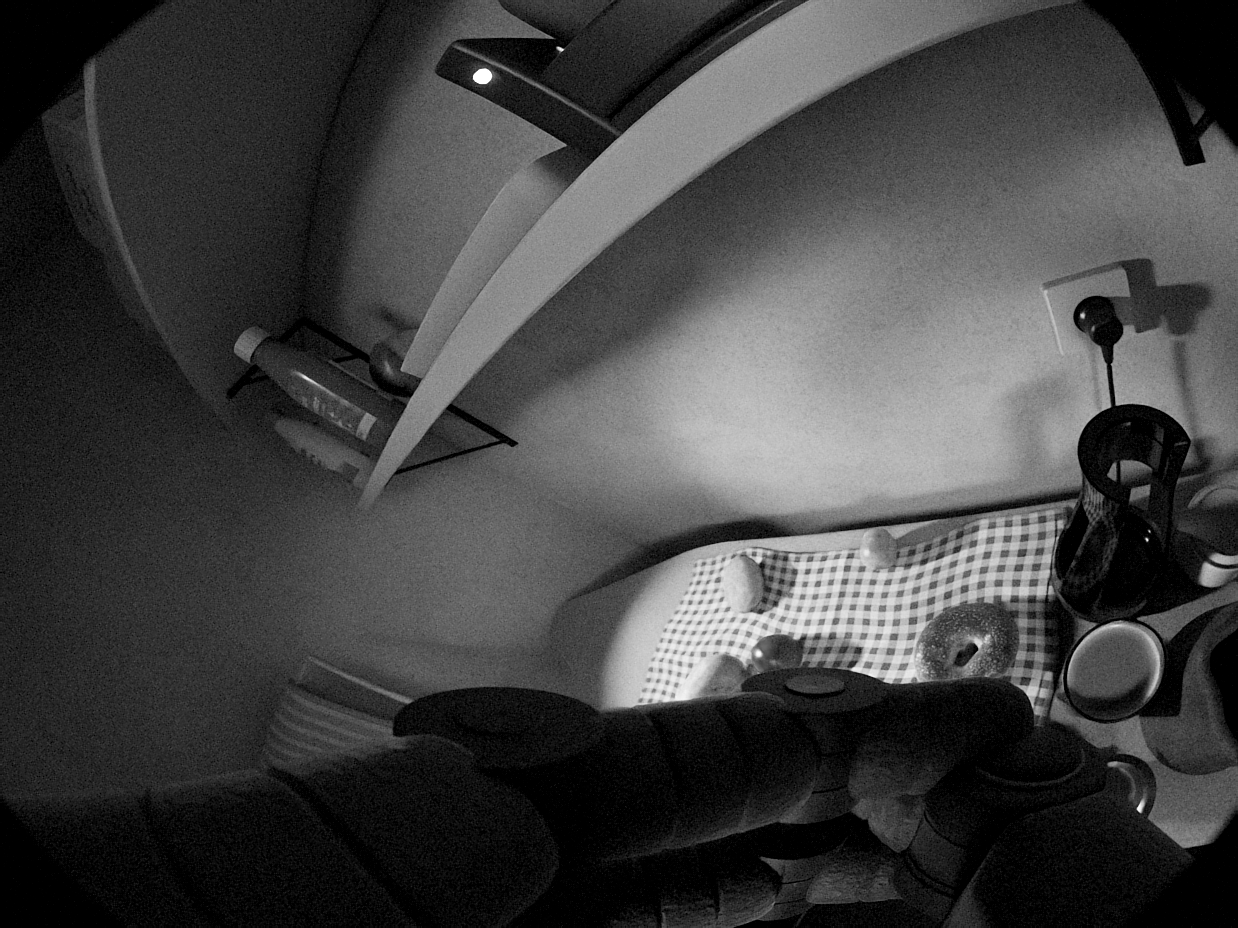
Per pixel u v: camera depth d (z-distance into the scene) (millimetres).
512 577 850
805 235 252
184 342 273
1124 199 89
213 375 375
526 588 863
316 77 134
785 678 56
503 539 858
